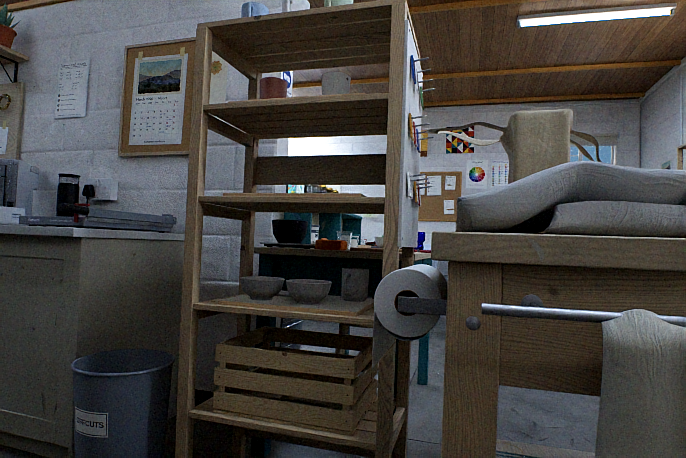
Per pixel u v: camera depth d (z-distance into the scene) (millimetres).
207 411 1196
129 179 2048
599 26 3939
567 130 999
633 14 3598
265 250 1543
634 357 400
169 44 1996
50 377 1421
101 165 2100
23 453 1481
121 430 1187
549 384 509
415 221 1305
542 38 4224
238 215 1432
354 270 1283
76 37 2187
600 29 3991
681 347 396
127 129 2043
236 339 1286
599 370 494
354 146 6830
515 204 531
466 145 6320
